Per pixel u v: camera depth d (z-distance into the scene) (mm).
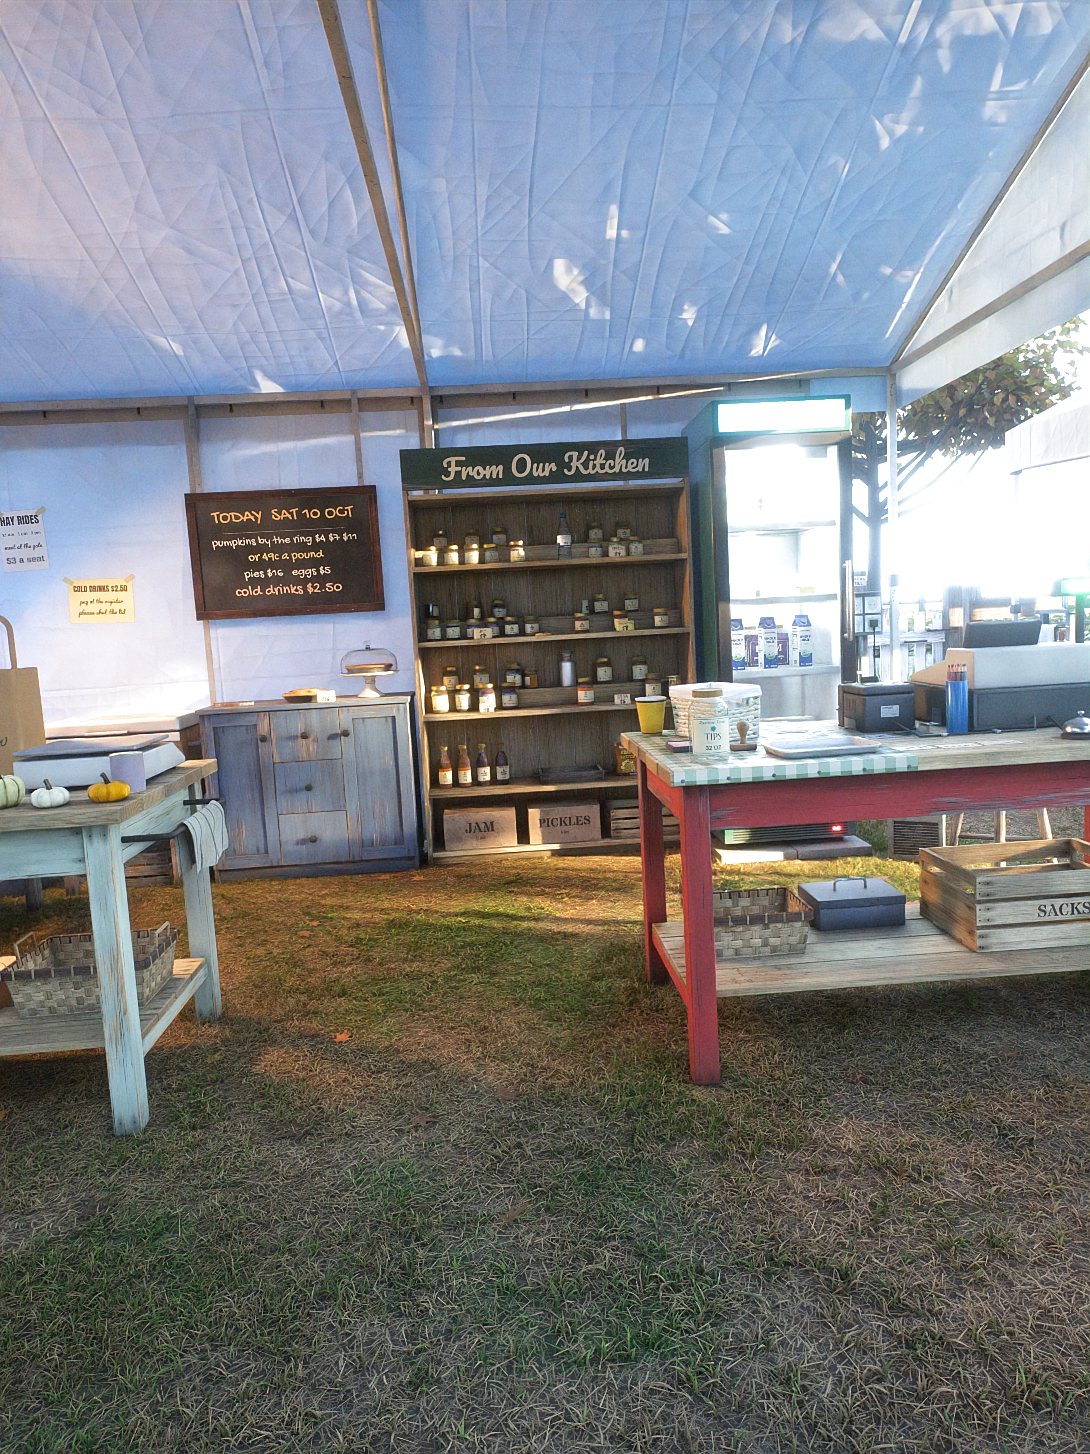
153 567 4549
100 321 3928
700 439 4200
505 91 3059
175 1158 2035
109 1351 1489
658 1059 2340
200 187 3315
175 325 3987
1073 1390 1328
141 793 2219
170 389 4431
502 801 4668
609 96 3094
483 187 3413
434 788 4509
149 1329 1543
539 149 3272
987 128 3347
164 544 4541
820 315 4243
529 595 4610
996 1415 1287
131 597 4556
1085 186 3205
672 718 4719
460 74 2995
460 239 3653
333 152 3235
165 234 3502
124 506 4511
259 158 3232
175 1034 2672
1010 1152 1895
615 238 3676
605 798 4741
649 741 2623
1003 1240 1629
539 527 4578
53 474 4476
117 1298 1608
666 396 4611
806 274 3959
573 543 4597
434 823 4662
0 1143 2145
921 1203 1749
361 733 4246
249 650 4618
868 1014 2557
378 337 4177
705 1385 1359
